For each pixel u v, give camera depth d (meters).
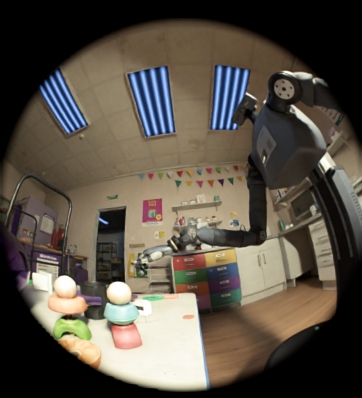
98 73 0.959
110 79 1.111
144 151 2.547
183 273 1.546
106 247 5.336
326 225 0.285
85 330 0.115
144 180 2.950
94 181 3.081
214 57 1.004
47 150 1.751
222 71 1.160
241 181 2.800
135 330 0.149
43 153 1.760
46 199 3.003
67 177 2.701
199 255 1.639
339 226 0.222
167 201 2.675
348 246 0.174
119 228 6.164
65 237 0.701
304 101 0.183
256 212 0.518
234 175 2.882
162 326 0.214
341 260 0.194
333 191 0.243
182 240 0.405
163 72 1.158
